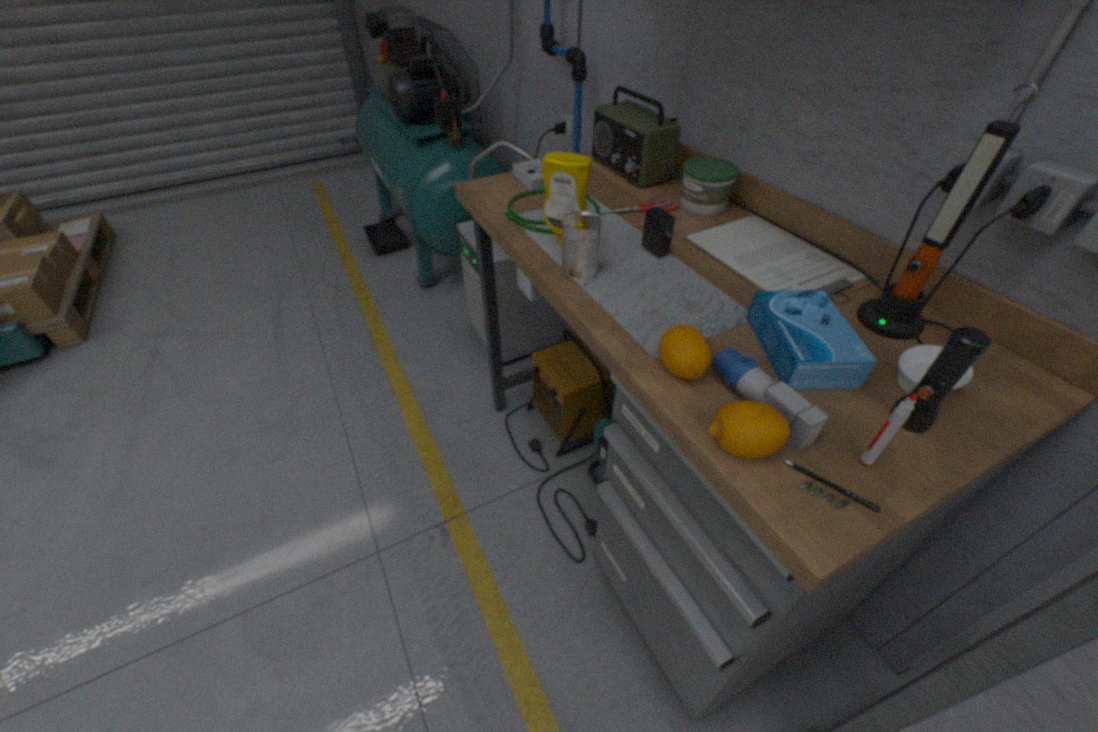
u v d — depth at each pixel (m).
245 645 1.330
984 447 0.663
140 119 3.303
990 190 0.742
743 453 0.627
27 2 2.774
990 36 0.718
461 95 2.252
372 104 2.736
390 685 1.255
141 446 1.836
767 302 0.815
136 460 1.789
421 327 2.325
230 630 1.358
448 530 1.564
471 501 1.639
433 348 2.213
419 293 2.531
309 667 1.288
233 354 2.209
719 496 0.687
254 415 1.938
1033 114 0.703
